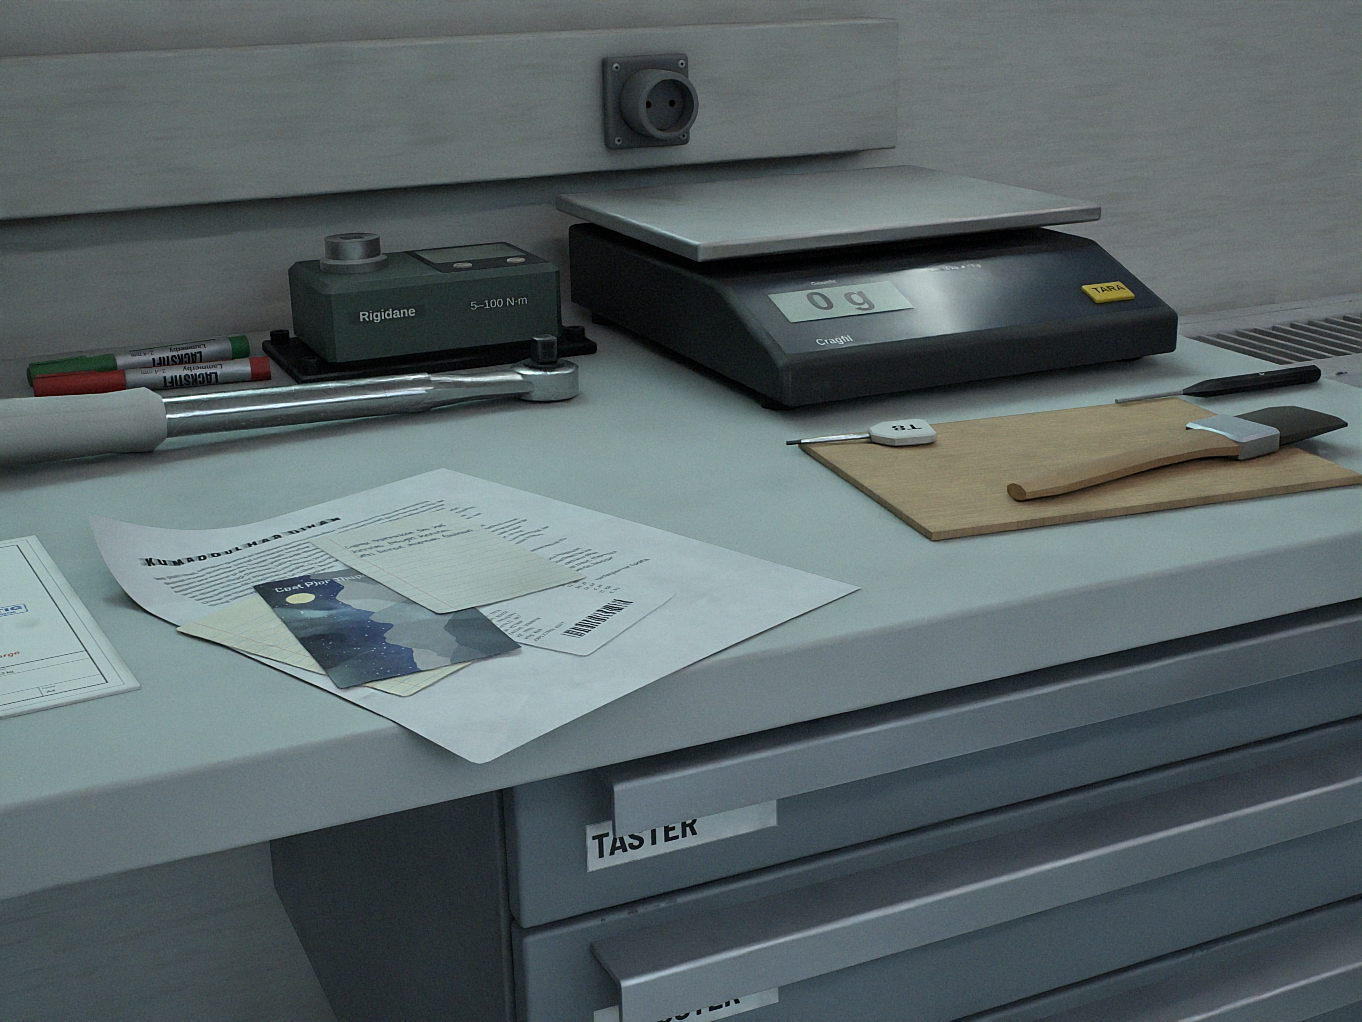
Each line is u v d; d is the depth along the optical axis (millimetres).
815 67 1365
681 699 691
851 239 1116
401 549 821
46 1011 1365
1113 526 837
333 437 1011
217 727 645
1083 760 851
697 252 1075
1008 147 1518
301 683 681
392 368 1138
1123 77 1548
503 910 760
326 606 751
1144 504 852
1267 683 889
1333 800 883
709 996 751
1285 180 1657
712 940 759
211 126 1189
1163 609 785
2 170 1142
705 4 1367
